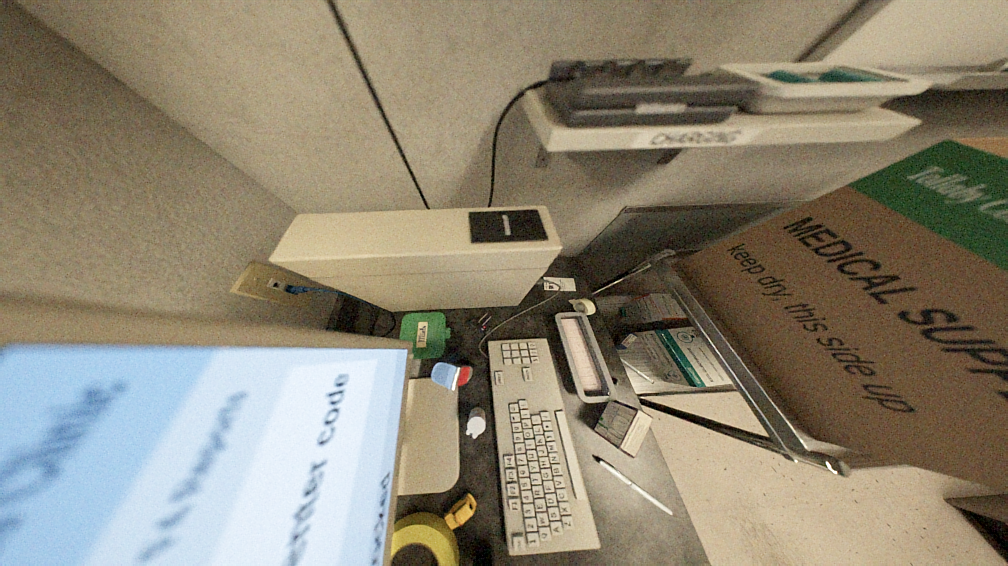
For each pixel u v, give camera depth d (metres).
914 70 0.196
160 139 0.202
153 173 0.195
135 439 0.064
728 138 0.149
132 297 0.178
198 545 0.076
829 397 0.239
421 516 0.289
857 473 0.827
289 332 0.121
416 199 0.340
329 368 0.147
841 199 0.221
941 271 0.176
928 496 0.789
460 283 0.295
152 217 0.193
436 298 0.370
